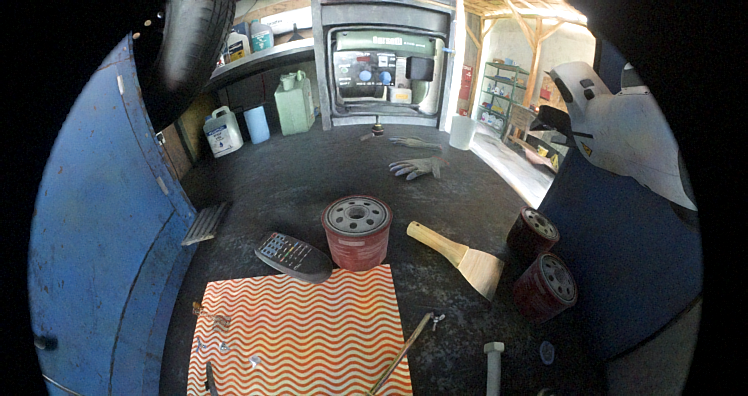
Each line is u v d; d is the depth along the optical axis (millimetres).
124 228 131
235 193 488
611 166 57
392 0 214
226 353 234
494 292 272
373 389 206
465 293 288
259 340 249
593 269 199
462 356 234
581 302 232
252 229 384
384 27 371
